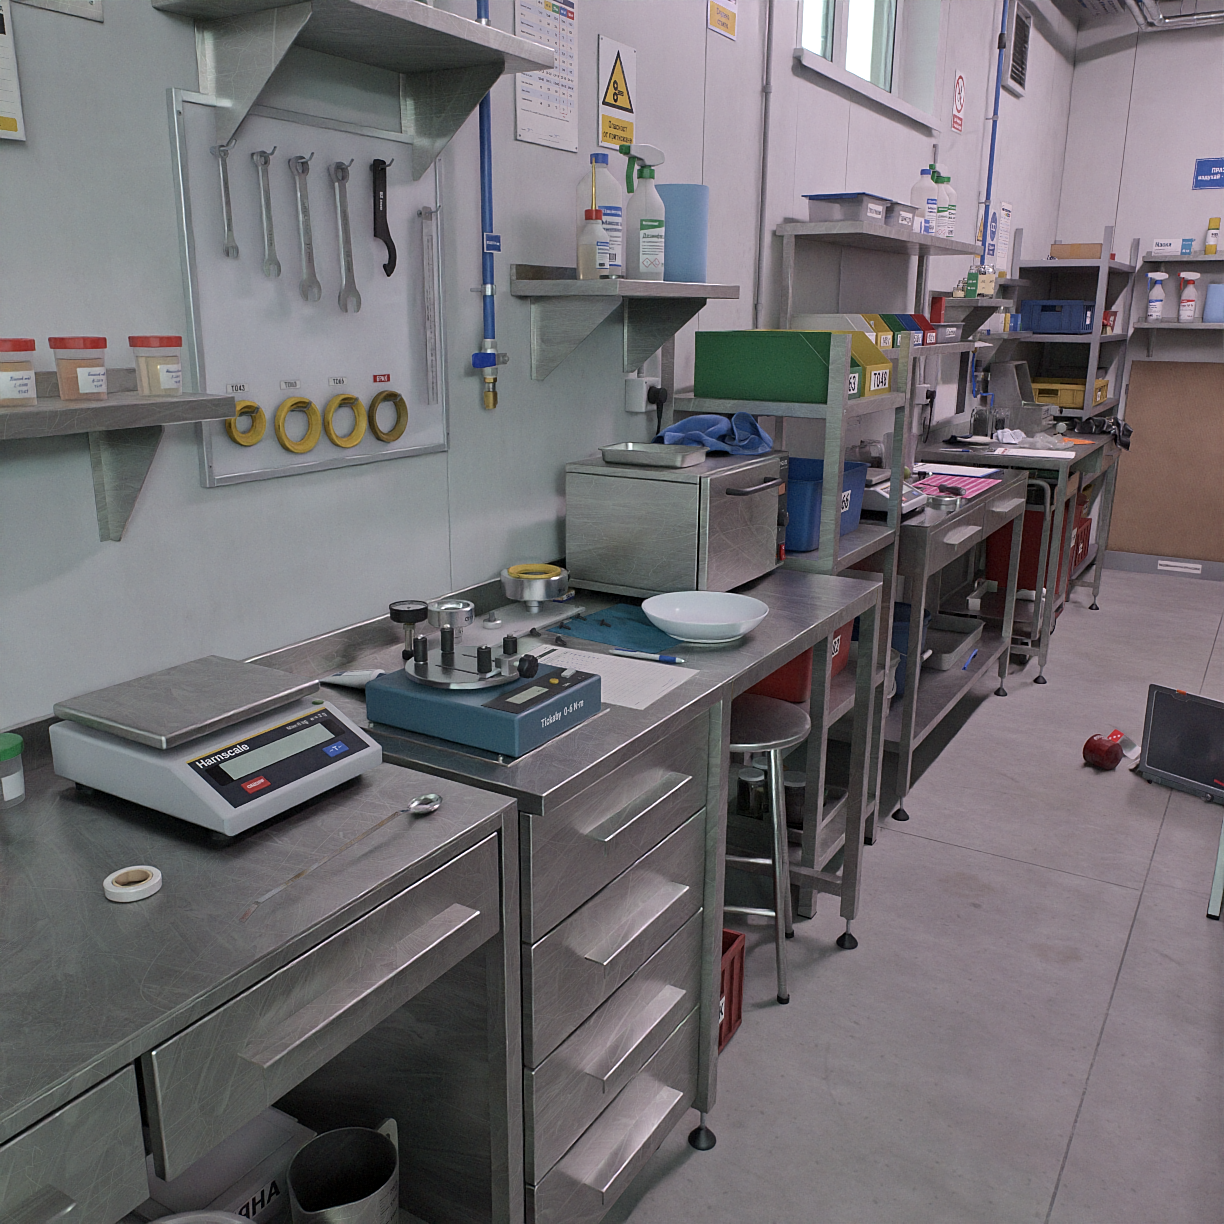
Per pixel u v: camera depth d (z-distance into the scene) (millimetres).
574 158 2248
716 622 2070
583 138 2265
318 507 1783
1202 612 5610
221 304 1555
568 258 2280
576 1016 1545
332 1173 1468
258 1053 968
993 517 3752
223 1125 966
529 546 2306
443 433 2002
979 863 3038
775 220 3112
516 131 2073
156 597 1546
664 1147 1999
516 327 2163
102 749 1245
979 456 4448
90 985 931
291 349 1674
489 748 1466
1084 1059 2243
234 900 1066
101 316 1416
